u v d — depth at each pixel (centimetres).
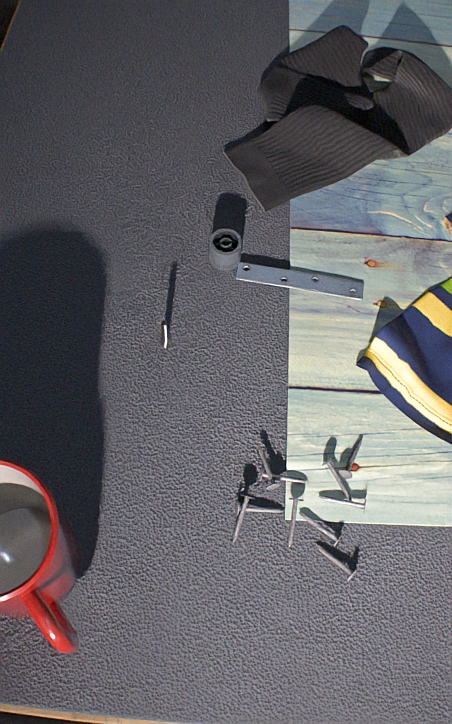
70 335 53.3
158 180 60.1
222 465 49.0
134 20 70.1
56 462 48.9
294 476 48.4
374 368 51.7
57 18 70.4
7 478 41.0
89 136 62.4
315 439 49.6
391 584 45.4
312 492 47.9
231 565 45.9
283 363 52.5
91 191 59.5
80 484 48.2
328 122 58.8
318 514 47.2
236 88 65.5
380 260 56.5
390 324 52.3
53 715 41.9
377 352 52.2
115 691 42.1
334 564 46.0
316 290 54.8
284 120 60.1
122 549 46.3
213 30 69.5
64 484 48.2
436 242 57.4
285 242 57.4
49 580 38.2
